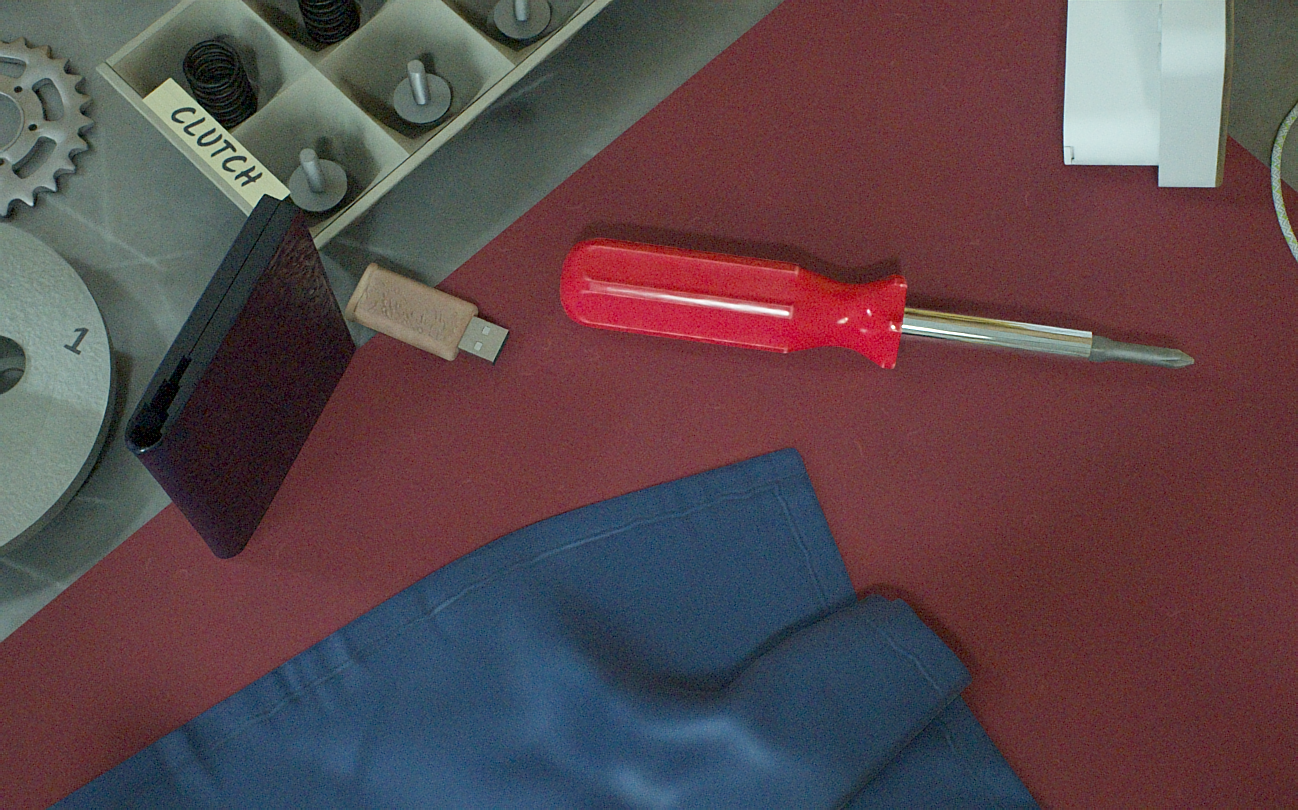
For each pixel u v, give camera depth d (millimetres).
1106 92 589
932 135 612
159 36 595
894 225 599
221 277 481
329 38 620
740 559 556
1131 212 601
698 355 582
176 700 541
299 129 599
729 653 545
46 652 546
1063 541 560
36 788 531
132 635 548
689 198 603
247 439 520
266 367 511
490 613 550
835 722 522
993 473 568
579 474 567
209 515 520
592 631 544
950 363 581
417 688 541
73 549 561
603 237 597
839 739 520
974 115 615
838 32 626
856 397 577
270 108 586
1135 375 580
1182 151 573
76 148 608
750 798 519
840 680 527
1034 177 606
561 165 611
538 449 570
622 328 569
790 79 619
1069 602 553
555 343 583
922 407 576
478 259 594
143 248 599
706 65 621
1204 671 545
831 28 627
